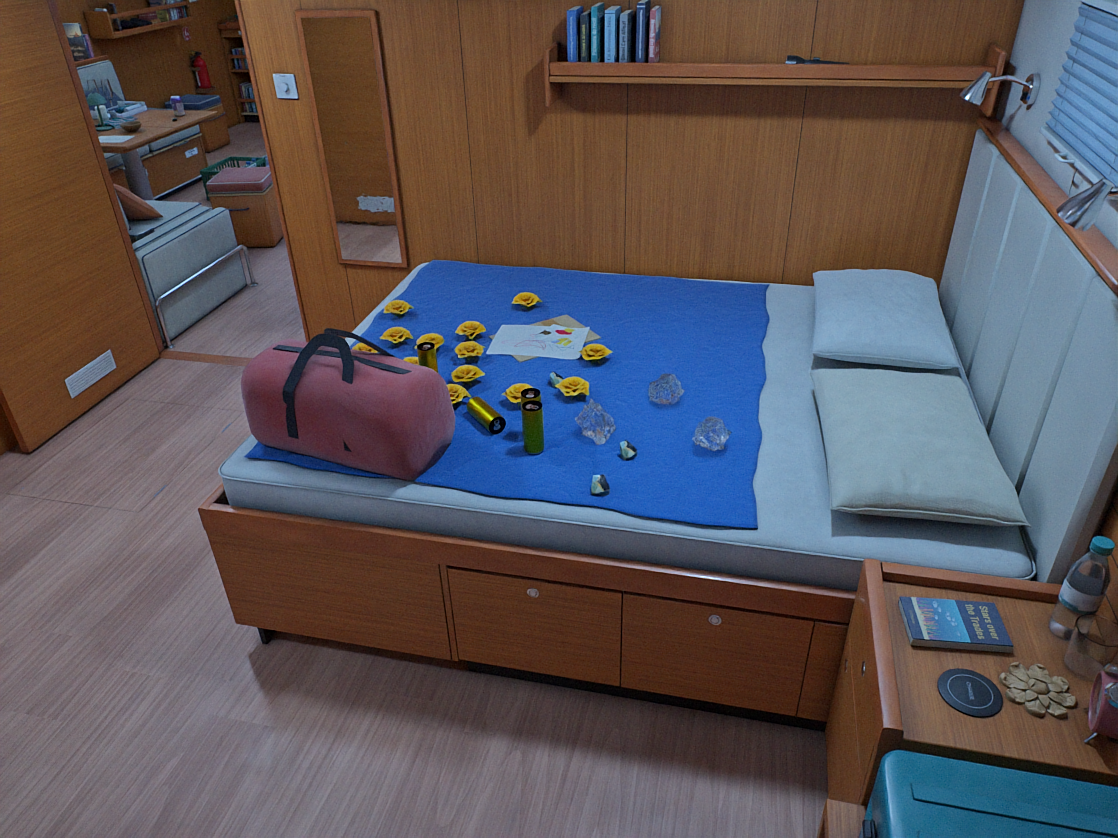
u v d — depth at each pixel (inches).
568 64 105.33
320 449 80.92
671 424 87.14
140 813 77.54
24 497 120.25
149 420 137.48
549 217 123.75
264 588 88.39
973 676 57.72
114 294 143.37
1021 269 80.40
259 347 159.19
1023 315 79.18
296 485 81.41
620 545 75.55
